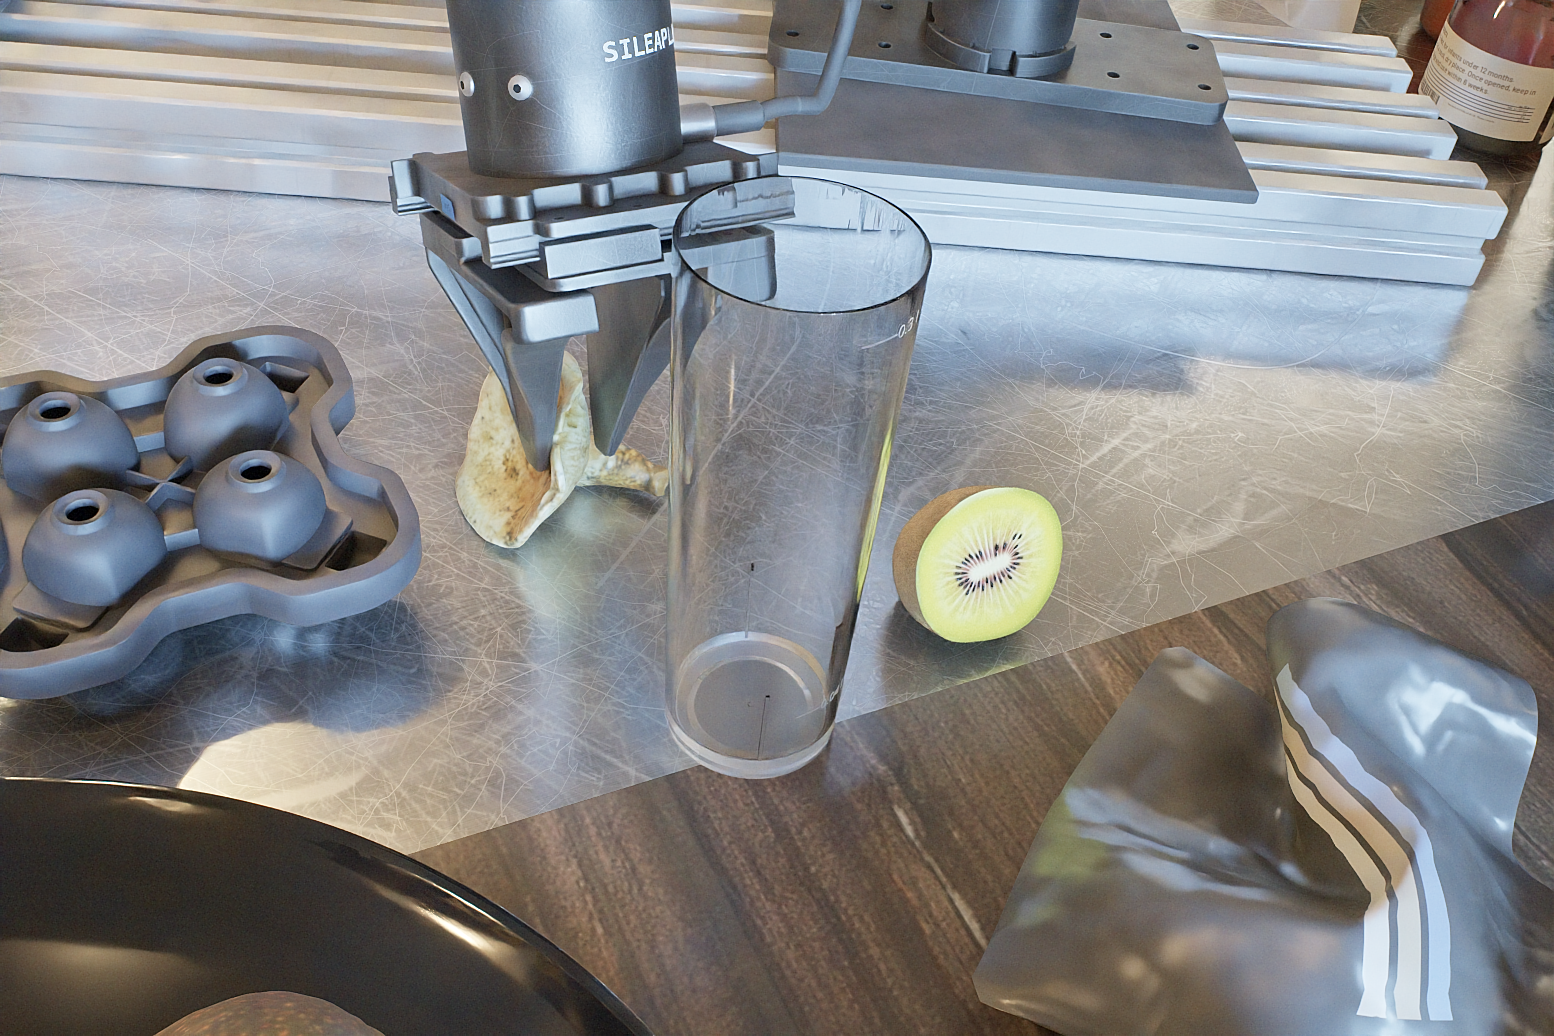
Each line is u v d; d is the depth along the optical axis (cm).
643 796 41.8
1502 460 57.1
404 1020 35.6
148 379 47.7
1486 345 62.9
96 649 39.5
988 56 63.8
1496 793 42.2
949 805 42.6
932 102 64.0
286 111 59.7
